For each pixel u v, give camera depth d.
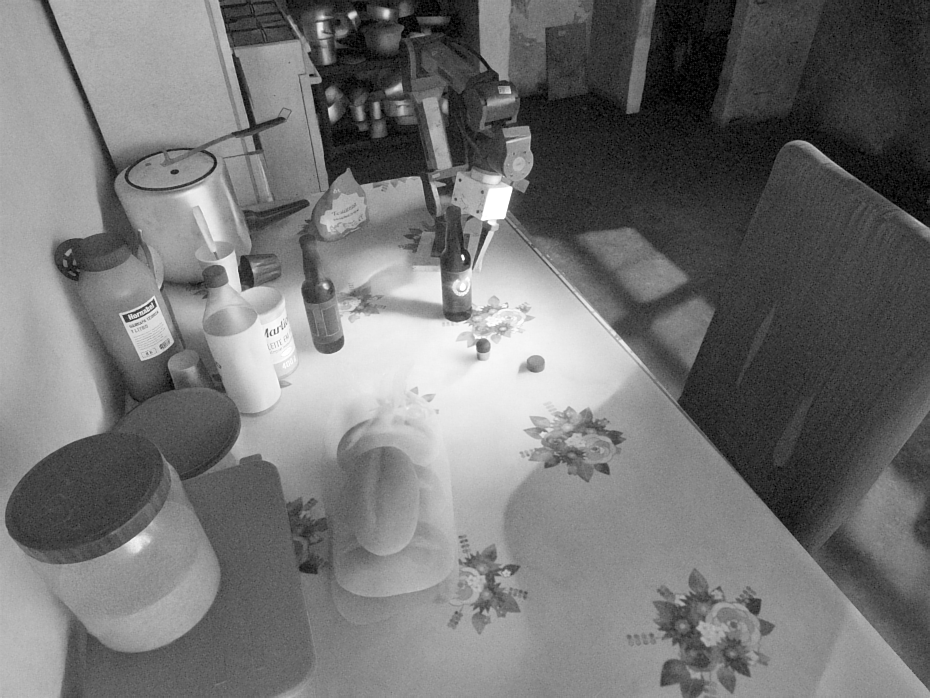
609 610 0.809
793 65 3.855
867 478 1.020
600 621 0.799
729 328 1.339
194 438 0.927
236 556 0.760
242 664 0.664
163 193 1.252
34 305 0.849
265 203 1.627
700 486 0.945
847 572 1.703
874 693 0.722
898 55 3.329
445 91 3.842
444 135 1.311
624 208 3.236
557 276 1.356
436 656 0.772
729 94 3.828
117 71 1.358
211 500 0.823
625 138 3.895
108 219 1.368
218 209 1.325
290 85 2.667
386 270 1.413
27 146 0.981
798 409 1.152
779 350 1.172
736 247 2.930
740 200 3.265
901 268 0.910
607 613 0.806
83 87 1.356
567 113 4.229
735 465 1.383
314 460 1.008
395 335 1.239
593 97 4.440
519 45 4.240
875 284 0.965
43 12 1.274
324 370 1.168
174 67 1.390
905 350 0.909
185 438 0.927
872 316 0.971
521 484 0.962
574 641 0.781
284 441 1.040
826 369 1.077
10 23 1.051
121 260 0.944
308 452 1.021
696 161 3.624
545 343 1.208
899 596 1.649
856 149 3.685
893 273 0.927
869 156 3.611
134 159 1.476
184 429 0.941
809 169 1.077
